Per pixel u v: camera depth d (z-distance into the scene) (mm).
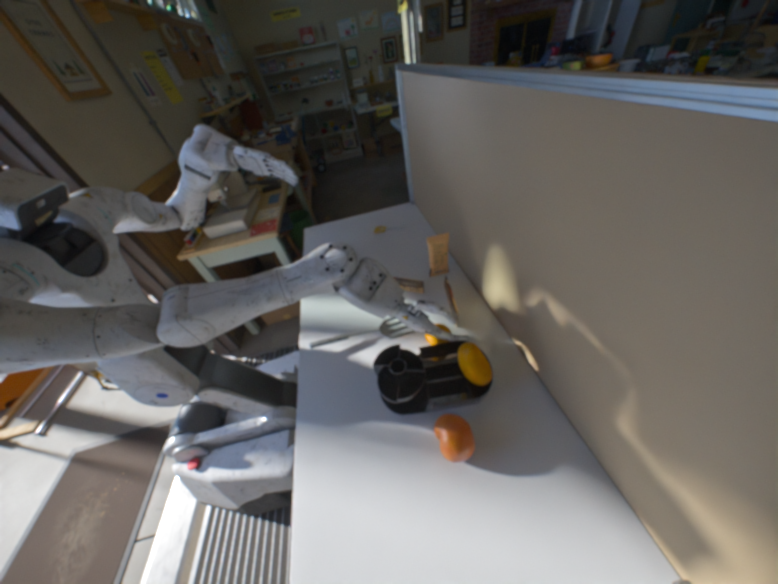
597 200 368
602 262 387
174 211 910
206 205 1908
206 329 483
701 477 329
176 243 1502
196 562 1063
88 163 1107
